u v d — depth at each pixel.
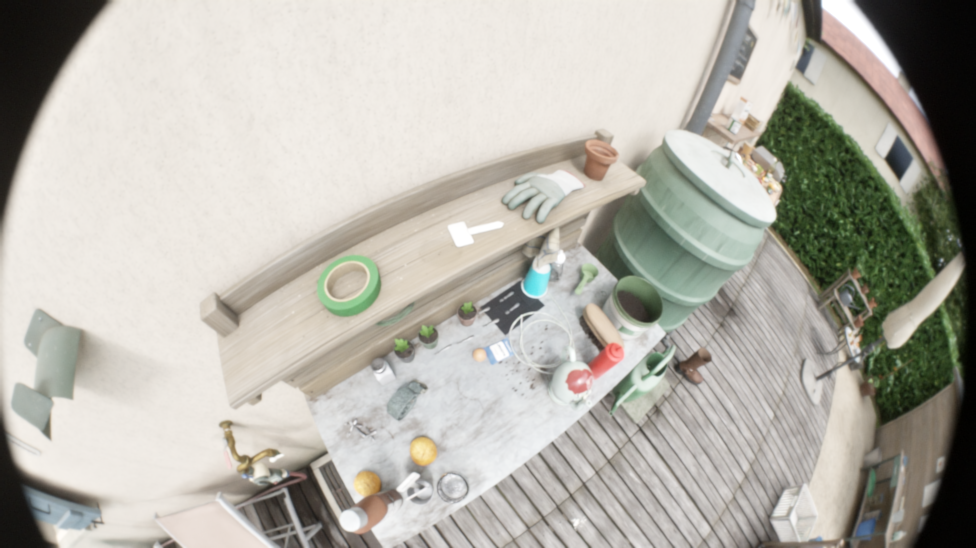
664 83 0.675
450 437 0.750
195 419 0.567
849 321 1.844
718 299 2.101
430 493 0.670
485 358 0.863
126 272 0.233
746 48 0.634
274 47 0.202
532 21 0.355
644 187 0.835
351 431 0.738
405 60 0.330
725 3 0.367
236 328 0.432
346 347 0.688
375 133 0.411
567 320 0.930
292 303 0.465
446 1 0.268
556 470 1.472
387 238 0.541
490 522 1.329
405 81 0.362
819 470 1.268
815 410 1.574
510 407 0.796
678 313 1.030
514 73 0.447
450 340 0.885
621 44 0.474
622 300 0.914
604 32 0.427
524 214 0.571
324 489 1.286
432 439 0.745
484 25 0.332
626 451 1.520
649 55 0.538
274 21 0.171
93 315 0.196
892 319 0.641
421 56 0.337
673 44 0.523
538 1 0.318
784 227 2.691
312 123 0.330
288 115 0.295
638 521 1.310
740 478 1.374
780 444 1.457
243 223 0.369
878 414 1.381
